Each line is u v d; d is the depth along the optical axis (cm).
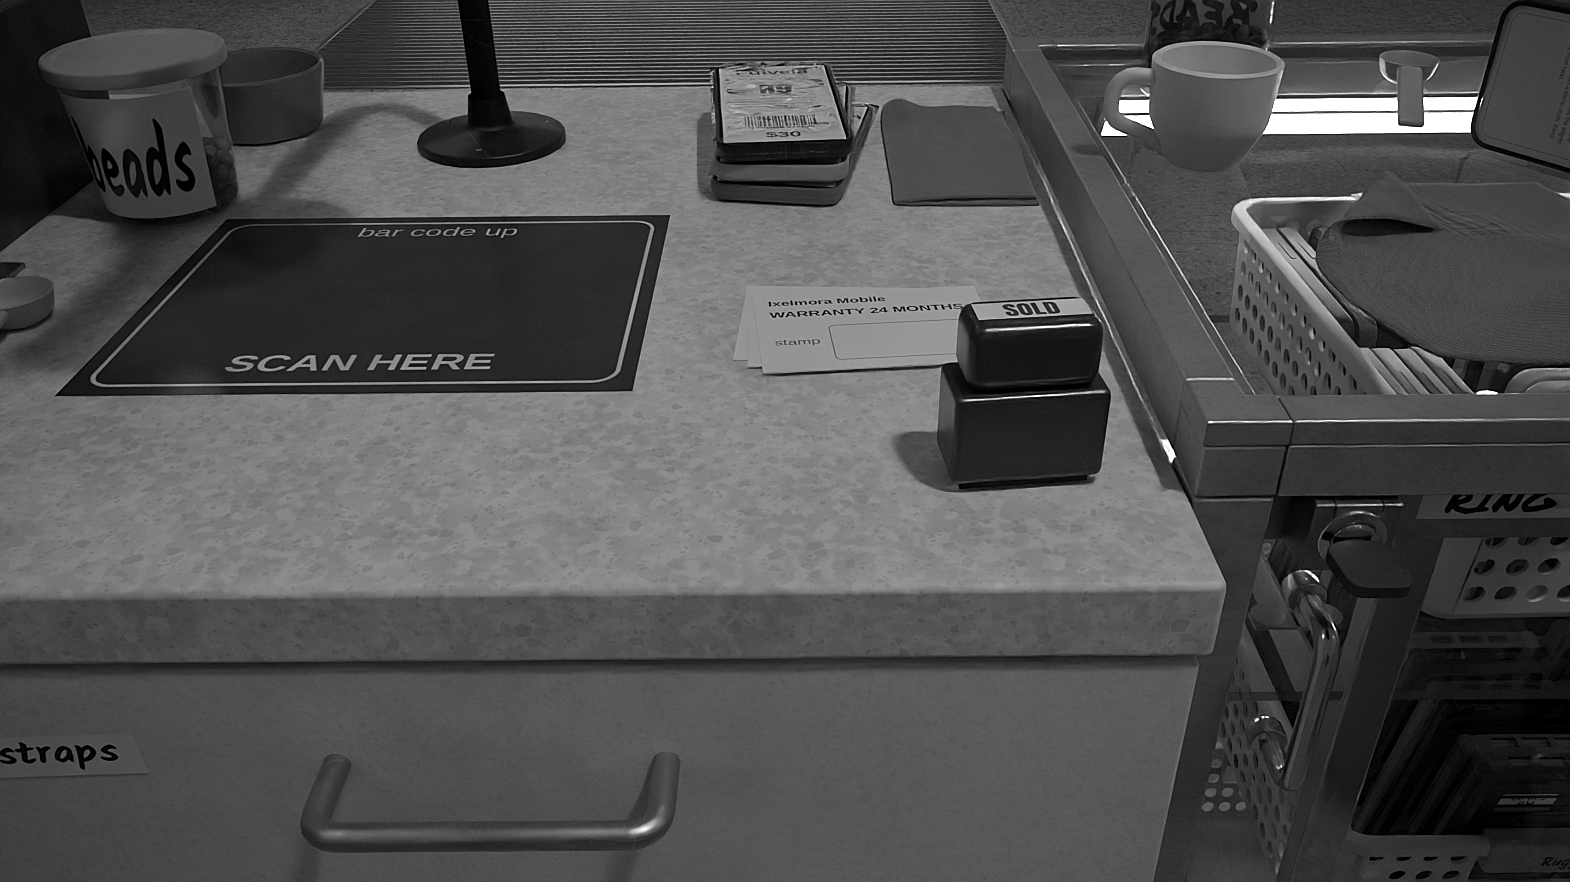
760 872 49.6
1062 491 46.3
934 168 73.7
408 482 47.2
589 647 43.1
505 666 44.1
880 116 82.5
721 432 50.0
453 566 42.9
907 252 64.4
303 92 78.4
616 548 43.7
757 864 49.3
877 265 63.1
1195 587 41.8
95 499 46.5
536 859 49.2
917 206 69.5
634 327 57.6
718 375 53.8
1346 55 85.1
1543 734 69.6
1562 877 75.1
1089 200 61.9
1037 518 44.9
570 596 41.9
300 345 56.4
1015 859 49.2
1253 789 85.1
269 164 76.1
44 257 64.9
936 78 400.1
